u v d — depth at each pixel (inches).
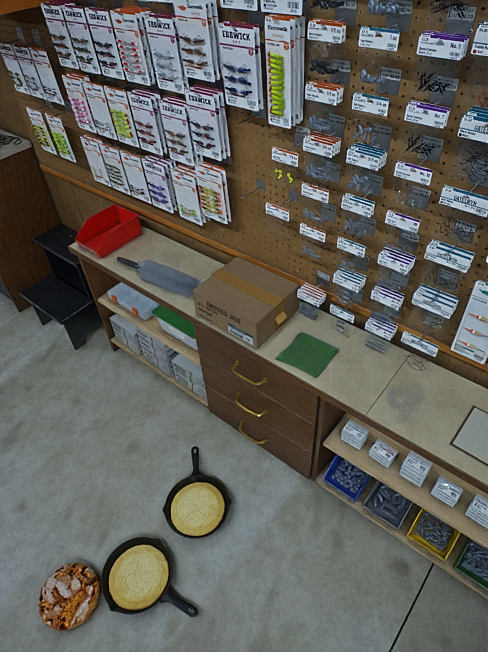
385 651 57.14
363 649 57.42
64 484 75.76
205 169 56.59
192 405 86.18
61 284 98.94
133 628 60.31
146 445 80.43
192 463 75.65
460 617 59.35
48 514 72.16
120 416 85.13
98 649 58.73
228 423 77.91
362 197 46.13
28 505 73.37
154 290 68.14
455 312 49.35
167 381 90.65
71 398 88.70
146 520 70.80
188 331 73.23
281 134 50.61
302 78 44.24
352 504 67.22
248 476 75.32
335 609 60.83
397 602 61.04
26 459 79.46
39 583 64.82
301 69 43.71
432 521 64.09
